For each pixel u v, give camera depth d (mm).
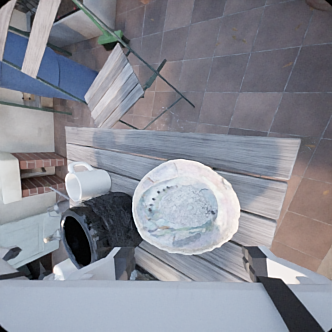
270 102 777
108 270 99
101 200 313
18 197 1802
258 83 795
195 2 915
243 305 54
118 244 280
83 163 408
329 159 688
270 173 204
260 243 222
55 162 2030
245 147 217
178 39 1002
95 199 319
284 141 191
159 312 53
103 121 805
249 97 825
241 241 237
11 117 1873
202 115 982
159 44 1085
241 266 242
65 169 2213
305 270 79
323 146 693
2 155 1741
